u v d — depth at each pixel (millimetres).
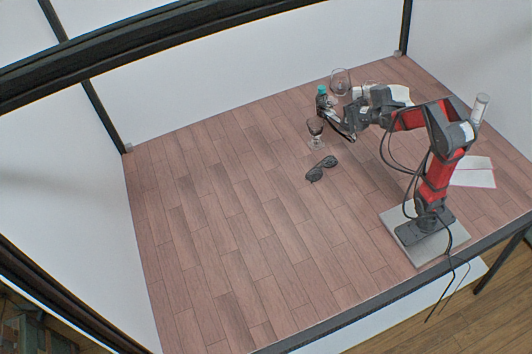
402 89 1538
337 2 1435
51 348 1620
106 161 1234
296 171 1349
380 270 1070
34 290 469
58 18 1068
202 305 1067
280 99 1619
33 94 292
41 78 293
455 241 1075
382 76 1647
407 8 1541
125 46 306
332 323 993
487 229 1102
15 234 495
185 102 1502
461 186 1219
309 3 337
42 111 778
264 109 1589
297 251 1145
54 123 834
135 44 308
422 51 1612
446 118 817
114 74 1293
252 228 1218
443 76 1546
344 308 1013
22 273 434
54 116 850
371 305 1010
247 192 1315
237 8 322
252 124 1537
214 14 318
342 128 1260
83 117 1125
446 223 1107
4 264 420
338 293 1043
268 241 1180
